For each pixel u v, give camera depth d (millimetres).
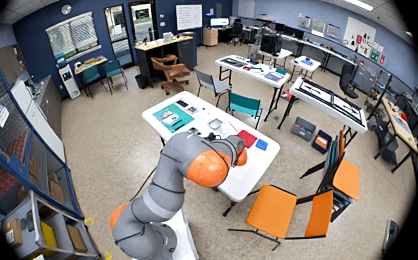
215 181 403
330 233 969
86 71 2706
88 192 1464
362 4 1477
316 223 654
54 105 2318
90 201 1378
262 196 1074
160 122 1345
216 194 1538
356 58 3355
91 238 1041
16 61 1161
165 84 3223
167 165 446
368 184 1239
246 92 3089
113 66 2860
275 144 1119
